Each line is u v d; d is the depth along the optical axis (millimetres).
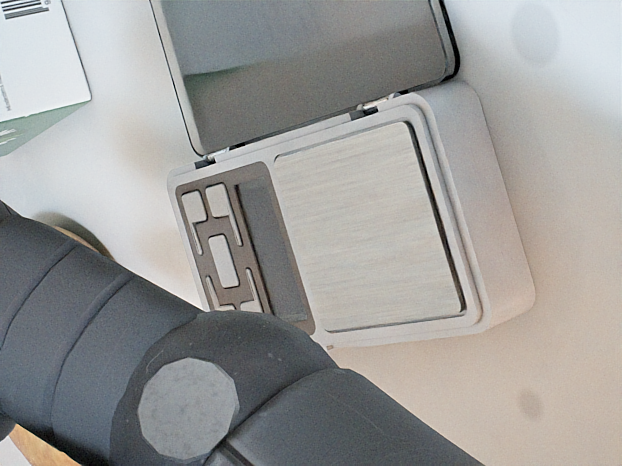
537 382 342
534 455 348
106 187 469
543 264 333
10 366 177
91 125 468
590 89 312
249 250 387
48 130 490
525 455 350
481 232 329
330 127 354
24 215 517
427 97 329
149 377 169
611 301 320
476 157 332
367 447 159
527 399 346
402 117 333
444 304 333
